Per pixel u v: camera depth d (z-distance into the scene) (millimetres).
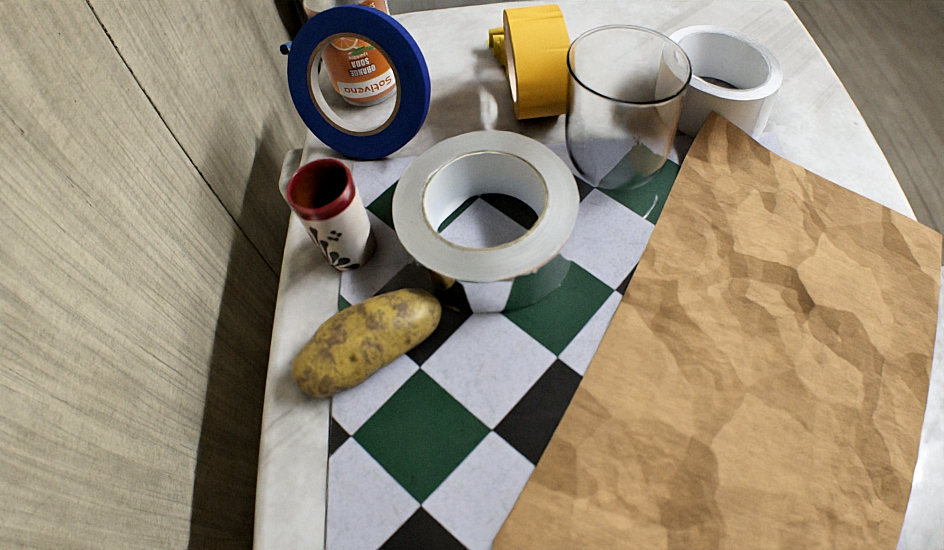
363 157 436
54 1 295
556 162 360
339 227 338
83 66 336
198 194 512
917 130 1489
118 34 376
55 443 284
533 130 442
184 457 436
